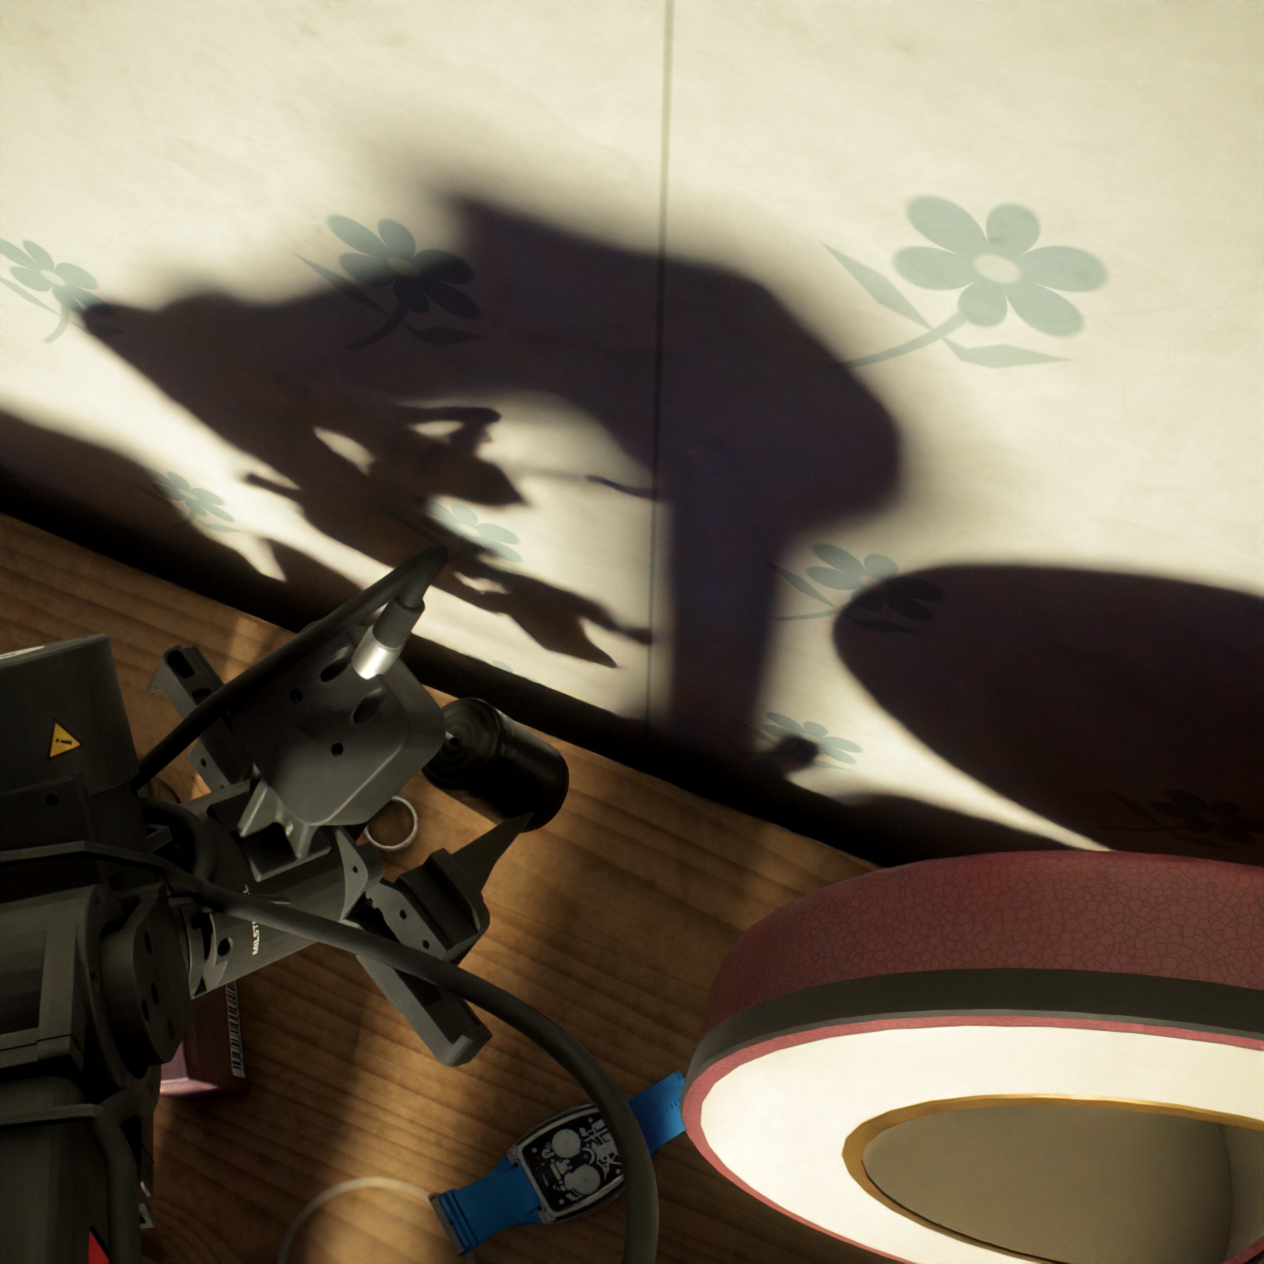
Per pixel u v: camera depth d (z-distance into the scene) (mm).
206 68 364
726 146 318
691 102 309
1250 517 368
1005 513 416
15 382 642
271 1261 671
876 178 309
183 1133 686
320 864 538
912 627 512
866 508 446
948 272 328
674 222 351
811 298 358
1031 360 346
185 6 343
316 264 438
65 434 682
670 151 327
